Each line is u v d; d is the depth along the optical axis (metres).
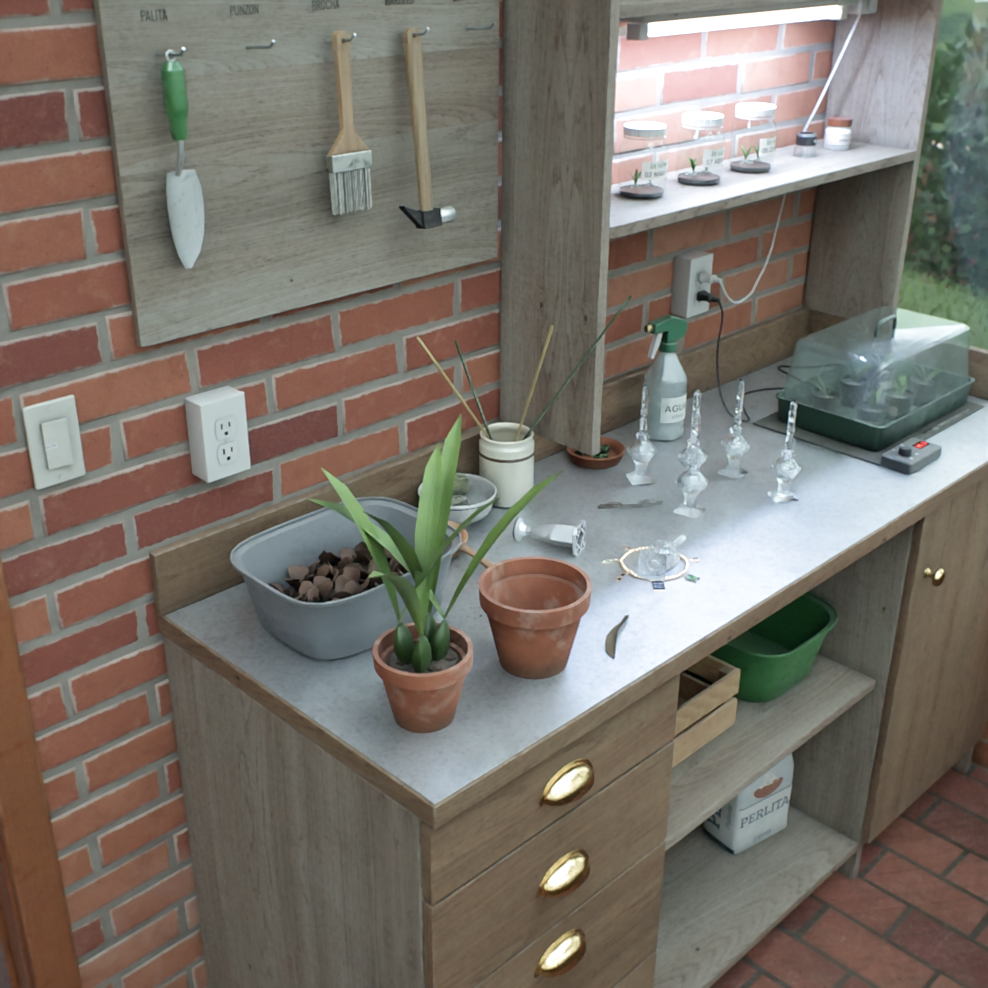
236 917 1.928
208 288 1.672
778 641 2.477
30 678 1.689
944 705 2.587
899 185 2.568
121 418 1.664
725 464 2.279
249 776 1.741
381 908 1.580
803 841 2.537
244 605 1.815
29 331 1.534
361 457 1.999
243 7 1.578
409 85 1.766
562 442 2.101
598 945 1.829
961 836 2.702
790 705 2.299
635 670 1.669
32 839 1.752
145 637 1.807
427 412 2.076
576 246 1.944
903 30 2.464
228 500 1.835
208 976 2.092
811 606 2.407
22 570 1.628
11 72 1.417
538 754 1.534
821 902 2.524
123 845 1.896
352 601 1.636
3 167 1.445
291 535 1.815
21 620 1.650
